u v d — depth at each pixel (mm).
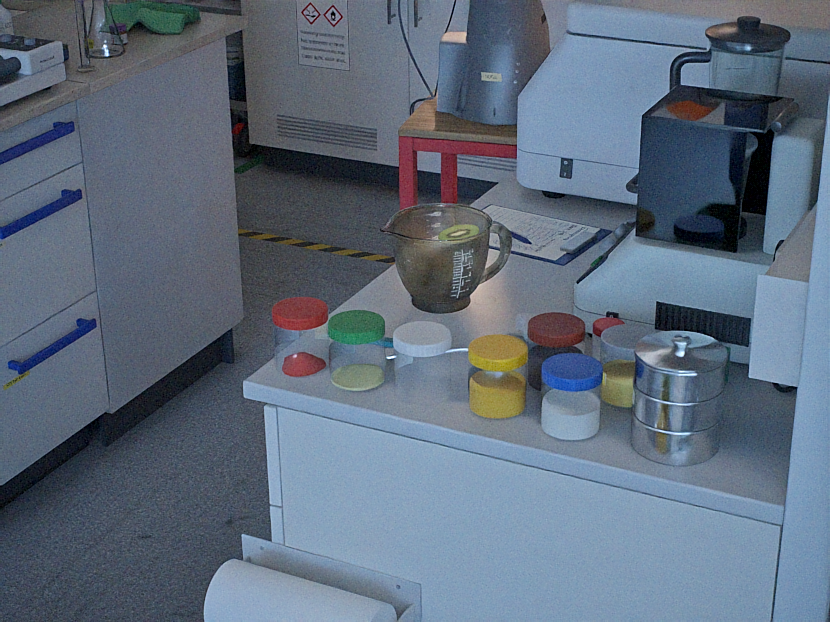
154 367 3663
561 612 1856
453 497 1863
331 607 1893
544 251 2311
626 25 2323
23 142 3035
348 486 1934
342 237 4778
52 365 3306
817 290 1543
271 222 4902
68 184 3242
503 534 1850
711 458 1755
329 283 4454
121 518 3315
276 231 4831
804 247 1651
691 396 1699
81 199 3292
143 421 3710
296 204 5047
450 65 3153
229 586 1946
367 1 4870
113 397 3533
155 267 3591
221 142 3749
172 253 3644
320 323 1930
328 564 1997
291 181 5250
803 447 1619
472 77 3118
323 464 1939
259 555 2049
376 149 5069
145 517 3317
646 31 2312
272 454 1973
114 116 3344
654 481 1720
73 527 3285
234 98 5445
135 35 3534
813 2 2347
